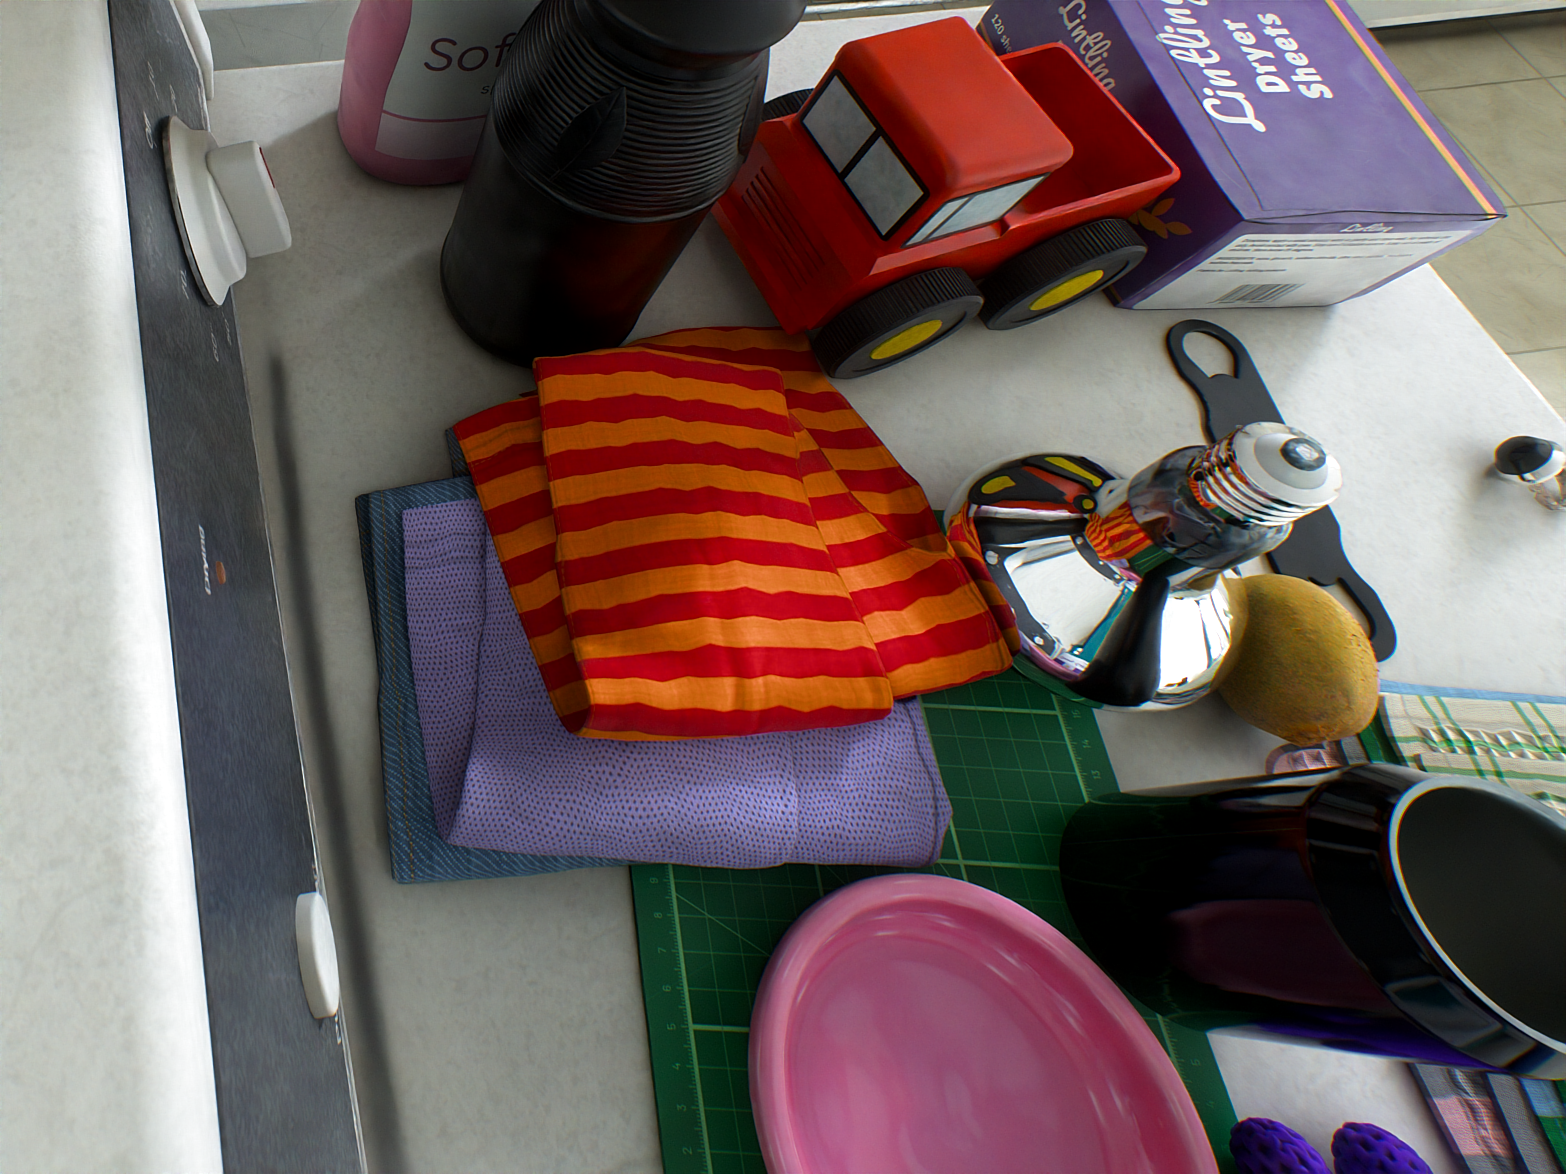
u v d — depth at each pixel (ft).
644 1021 1.131
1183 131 1.483
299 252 1.590
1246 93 1.520
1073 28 1.663
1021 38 1.769
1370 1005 0.900
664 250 1.248
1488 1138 1.118
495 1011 1.129
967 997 1.124
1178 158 1.490
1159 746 1.297
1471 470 1.504
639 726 1.096
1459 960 1.010
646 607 1.184
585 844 1.085
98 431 0.781
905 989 1.124
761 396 1.407
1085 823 1.185
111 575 0.729
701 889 1.185
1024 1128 1.073
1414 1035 0.886
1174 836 1.062
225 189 1.163
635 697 1.102
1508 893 0.978
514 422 1.358
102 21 1.012
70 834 0.649
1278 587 1.263
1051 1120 1.077
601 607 1.200
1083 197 1.528
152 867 0.646
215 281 1.168
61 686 0.691
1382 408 1.546
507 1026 1.123
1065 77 1.527
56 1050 0.595
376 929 1.161
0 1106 0.582
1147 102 1.537
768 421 1.386
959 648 1.207
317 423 1.455
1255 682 1.237
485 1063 1.106
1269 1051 1.152
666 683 1.116
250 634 1.010
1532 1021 0.937
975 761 1.267
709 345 1.502
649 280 1.314
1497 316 5.241
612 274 1.269
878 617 1.227
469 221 1.377
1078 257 1.411
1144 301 1.582
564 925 1.171
